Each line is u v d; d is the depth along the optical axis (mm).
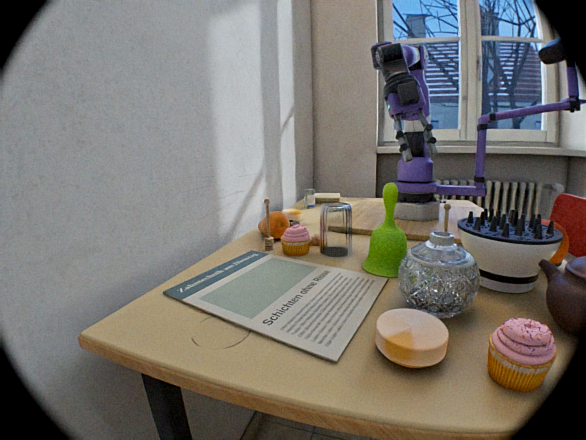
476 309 336
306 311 348
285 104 1108
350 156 1539
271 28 938
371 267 464
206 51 595
